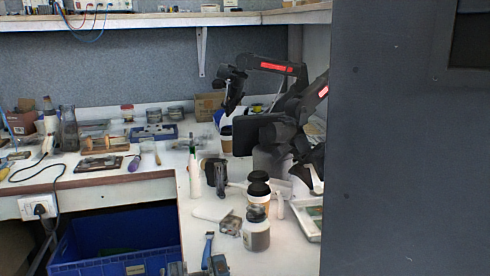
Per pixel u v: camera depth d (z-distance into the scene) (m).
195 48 2.076
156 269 1.565
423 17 0.287
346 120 0.348
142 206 2.115
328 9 1.047
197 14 1.665
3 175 1.268
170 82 2.104
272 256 0.818
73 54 1.932
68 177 1.283
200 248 0.855
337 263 0.404
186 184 1.201
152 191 1.354
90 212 1.908
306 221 0.951
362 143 0.346
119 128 1.887
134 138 1.633
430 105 0.304
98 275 1.506
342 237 0.390
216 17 1.695
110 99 2.053
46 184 1.238
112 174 1.299
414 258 0.353
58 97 1.983
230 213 1.000
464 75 0.282
